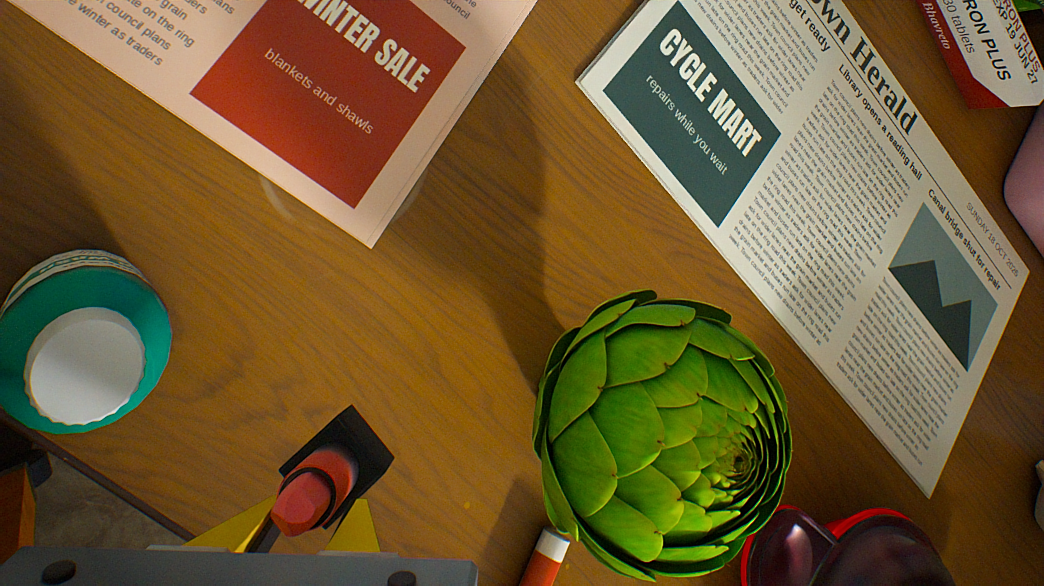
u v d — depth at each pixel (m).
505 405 0.422
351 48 0.397
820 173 0.552
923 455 0.576
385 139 0.401
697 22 0.509
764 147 0.528
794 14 0.554
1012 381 0.642
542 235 0.442
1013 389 0.642
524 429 0.426
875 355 0.562
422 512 0.394
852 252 0.560
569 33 0.464
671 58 0.496
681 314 0.353
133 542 0.951
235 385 0.358
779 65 0.542
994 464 0.620
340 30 0.395
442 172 0.417
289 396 0.369
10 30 0.328
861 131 0.577
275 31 0.380
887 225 0.581
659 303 0.387
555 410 0.345
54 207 0.330
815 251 0.542
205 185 0.359
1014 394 0.642
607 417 0.329
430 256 0.409
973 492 0.605
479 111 0.431
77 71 0.339
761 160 0.525
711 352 0.341
